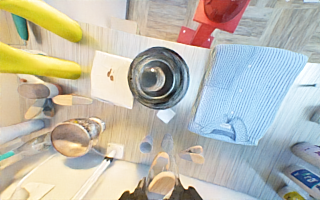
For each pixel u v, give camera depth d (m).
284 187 0.413
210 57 0.337
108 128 0.430
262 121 0.351
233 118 0.363
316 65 0.331
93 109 0.418
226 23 0.491
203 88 0.339
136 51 0.360
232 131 0.379
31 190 0.319
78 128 0.398
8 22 0.377
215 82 0.335
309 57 1.071
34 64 0.280
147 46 0.354
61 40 0.374
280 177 0.410
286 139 0.380
